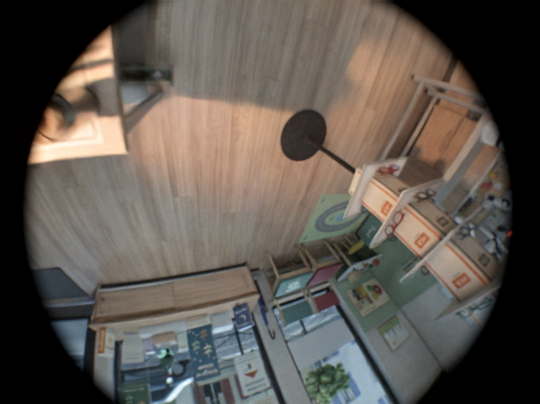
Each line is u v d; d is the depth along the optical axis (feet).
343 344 6.639
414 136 5.104
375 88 3.923
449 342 5.369
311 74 3.260
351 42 2.981
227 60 2.633
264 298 7.275
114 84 0.715
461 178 4.018
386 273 8.638
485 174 3.594
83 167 2.749
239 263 6.990
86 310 4.995
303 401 4.511
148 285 5.419
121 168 3.116
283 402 4.689
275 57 2.841
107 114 0.789
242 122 3.489
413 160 5.705
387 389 5.151
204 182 4.089
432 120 4.813
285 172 4.783
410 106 4.203
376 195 2.398
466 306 1.195
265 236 6.402
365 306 7.678
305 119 3.886
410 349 6.173
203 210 4.618
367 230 8.509
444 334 5.641
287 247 7.515
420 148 5.394
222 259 6.394
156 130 2.963
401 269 7.602
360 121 4.493
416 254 1.954
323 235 8.007
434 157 4.994
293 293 7.710
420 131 5.412
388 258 8.515
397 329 6.872
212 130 3.377
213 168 3.941
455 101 3.728
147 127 2.862
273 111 3.556
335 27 2.700
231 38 2.409
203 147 3.538
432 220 1.760
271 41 2.626
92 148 0.858
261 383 5.019
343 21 2.641
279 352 5.702
